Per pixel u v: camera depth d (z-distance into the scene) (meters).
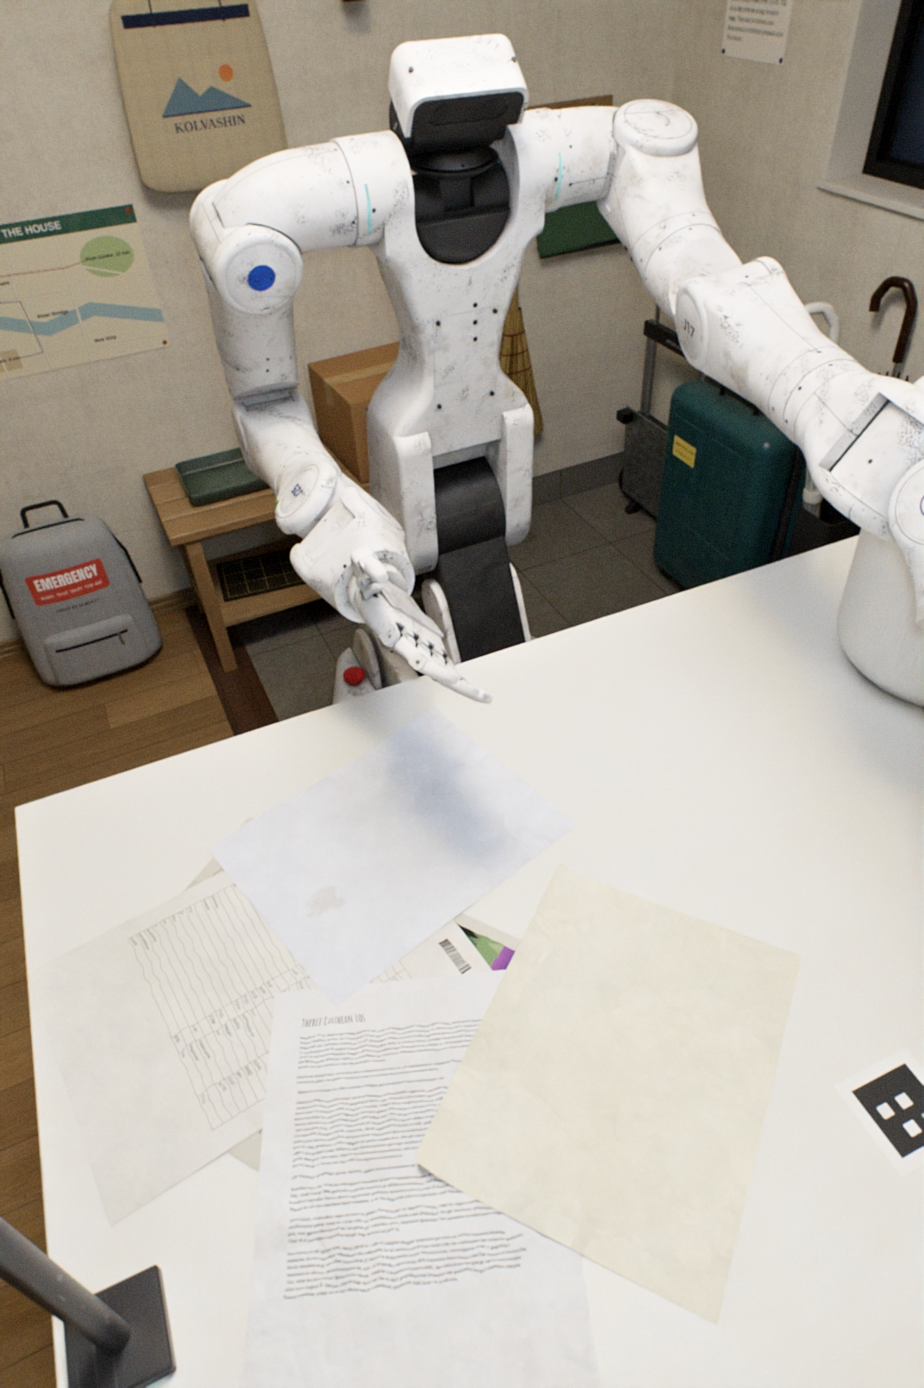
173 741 2.071
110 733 2.101
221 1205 0.607
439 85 0.840
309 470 0.903
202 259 0.925
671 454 2.187
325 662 2.260
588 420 2.679
